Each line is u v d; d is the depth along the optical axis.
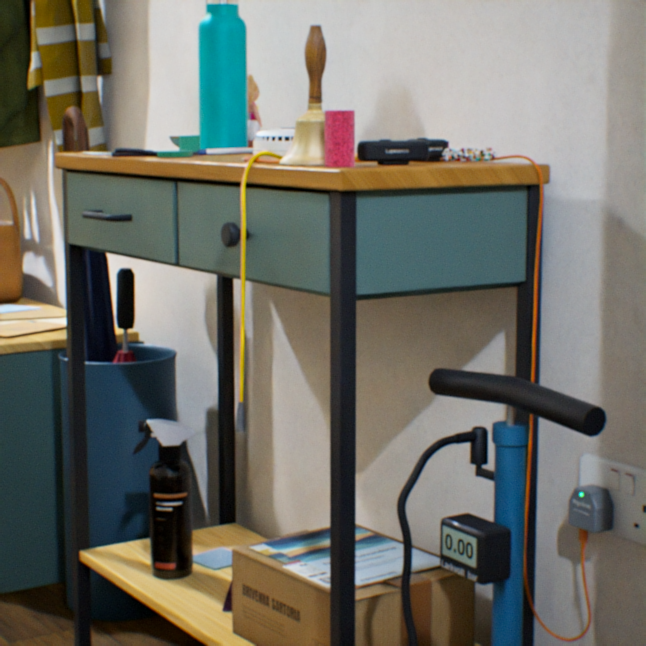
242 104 2.069
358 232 1.517
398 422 1.977
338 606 1.561
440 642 1.728
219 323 2.315
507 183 1.605
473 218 1.601
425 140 1.690
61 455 2.558
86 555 2.190
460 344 1.843
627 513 1.591
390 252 1.543
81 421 2.188
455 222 1.588
